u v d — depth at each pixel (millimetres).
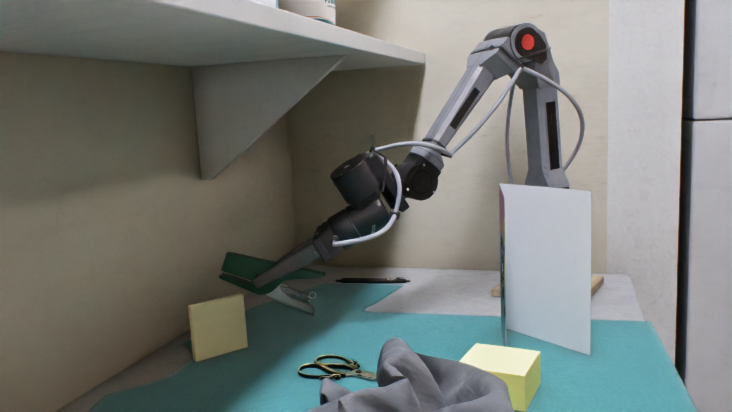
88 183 789
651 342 839
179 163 971
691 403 669
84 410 731
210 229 1055
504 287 795
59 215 744
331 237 913
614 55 1133
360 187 912
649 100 1128
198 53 792
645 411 657
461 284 1165
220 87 984
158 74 922
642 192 1155
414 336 908
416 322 966
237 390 758
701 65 1156
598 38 1137
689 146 1211
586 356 807
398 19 1239
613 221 1179
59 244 744
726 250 1192
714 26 1140
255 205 1205
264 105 967
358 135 1302
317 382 770
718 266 1201
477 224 1257
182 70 979
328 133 1321
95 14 466
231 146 995
